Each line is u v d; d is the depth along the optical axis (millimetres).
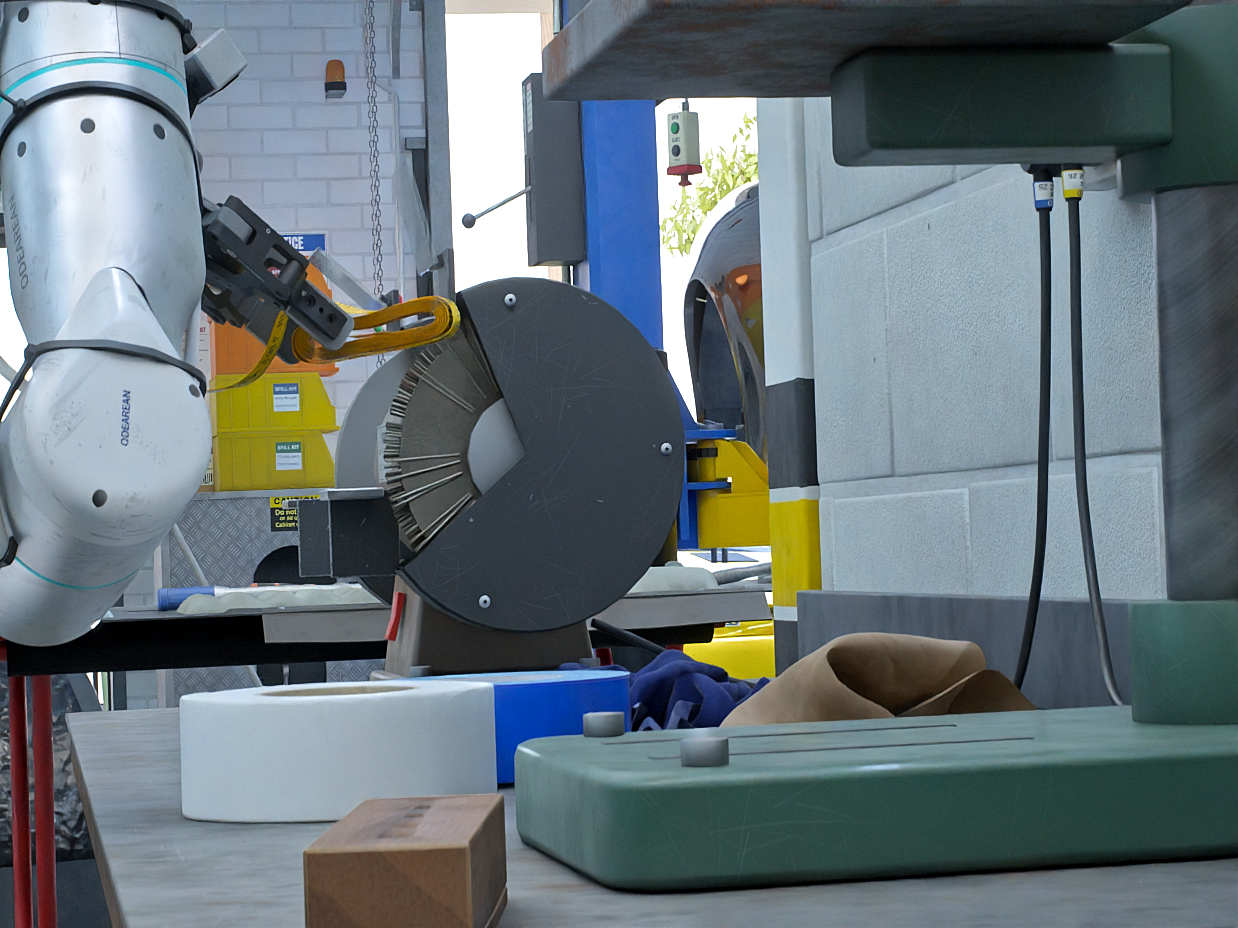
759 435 8458
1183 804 1140
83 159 1627
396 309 1834
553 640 2302
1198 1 1258
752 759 1152
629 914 1053
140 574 11321
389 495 2235
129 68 1653
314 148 11488
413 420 2197
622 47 1206
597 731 1319
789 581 2844
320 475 10448
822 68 1282
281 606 3966
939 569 2425
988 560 2301
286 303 1811
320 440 10451
